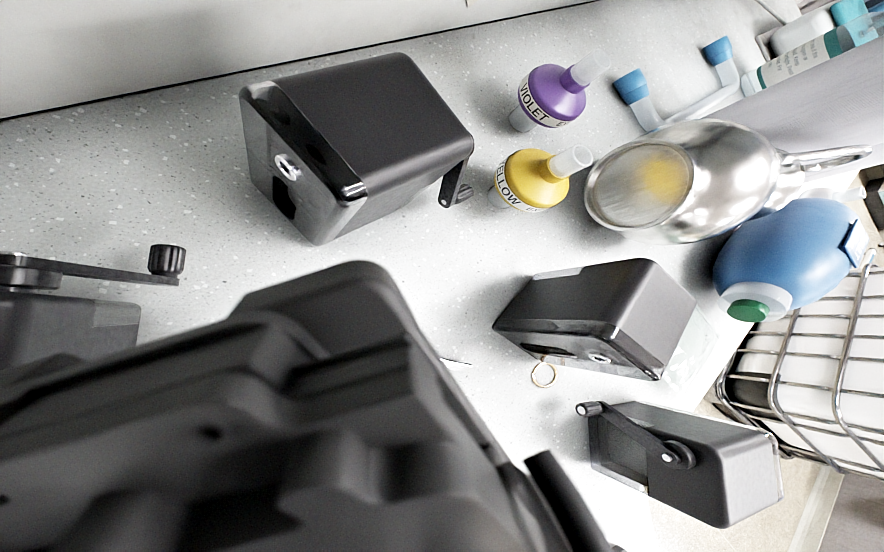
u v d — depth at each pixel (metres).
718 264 0.439
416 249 0.280
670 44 0.496
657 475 0.269
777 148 0.381
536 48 0.372
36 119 0.189
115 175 0.201
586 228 0.372
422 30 0.302
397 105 0.158
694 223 0.286
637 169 0.295
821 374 1.579
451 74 0.317
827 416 1.510
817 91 0.338
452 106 0.314
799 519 2.240
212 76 0.237
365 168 0.148
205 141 0.224
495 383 0.298
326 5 0.220
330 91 0.145
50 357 0.050
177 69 0.210
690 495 0.248
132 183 0.204
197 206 0.217
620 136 0.418
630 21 0.458
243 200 0.229
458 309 0.291
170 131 0.216
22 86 0.172
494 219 0.319
